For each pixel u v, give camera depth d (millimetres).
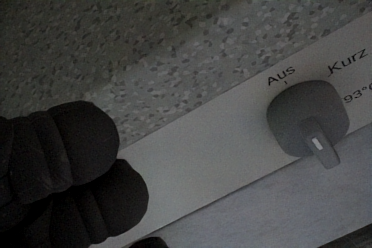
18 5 268
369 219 429
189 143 287
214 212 361
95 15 231
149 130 231
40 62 234
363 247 325
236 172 321
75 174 71
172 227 363
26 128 68
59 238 79
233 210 365
